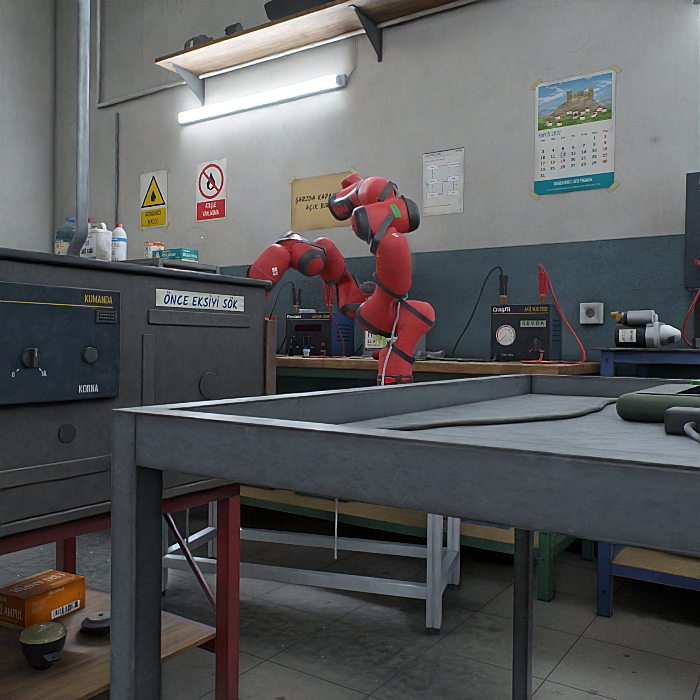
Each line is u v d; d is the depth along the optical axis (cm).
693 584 207.8
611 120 281.7
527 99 301.4
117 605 46.8
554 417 71.4
